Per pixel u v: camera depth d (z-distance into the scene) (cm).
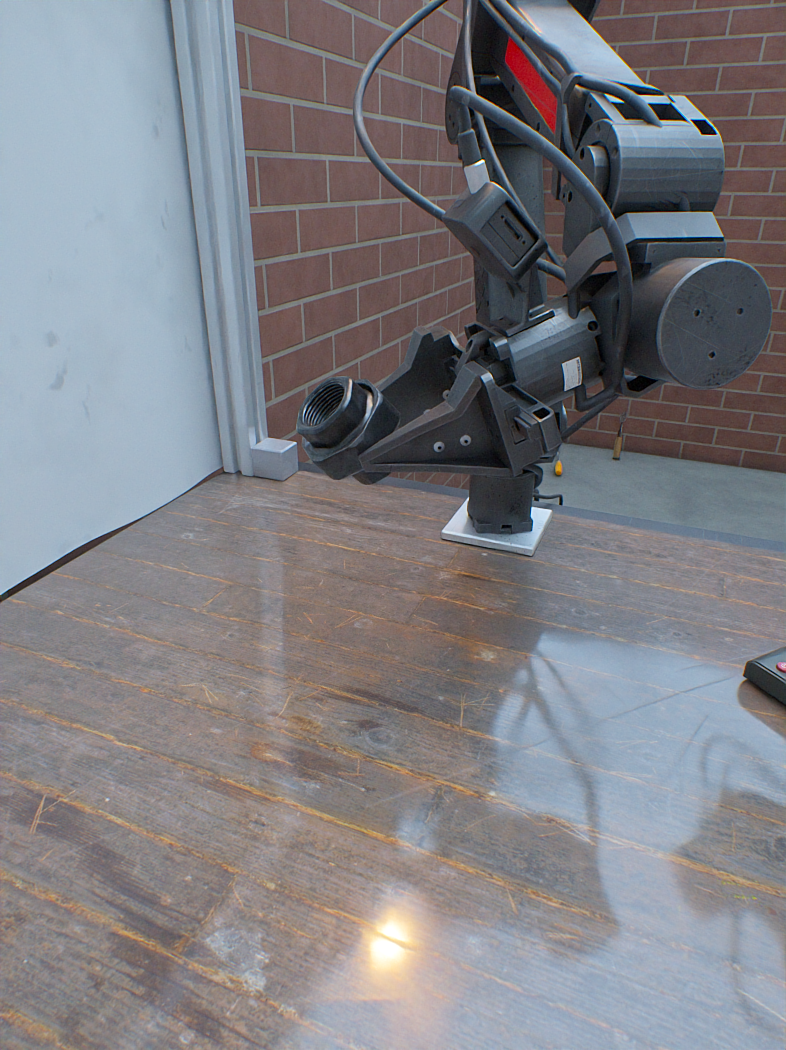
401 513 71.3
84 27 54.4
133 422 66.9
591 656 50.1
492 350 38.8
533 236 36.4
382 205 143.8
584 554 63.6
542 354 38.8
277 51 102.6
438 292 183.5
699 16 222.7
